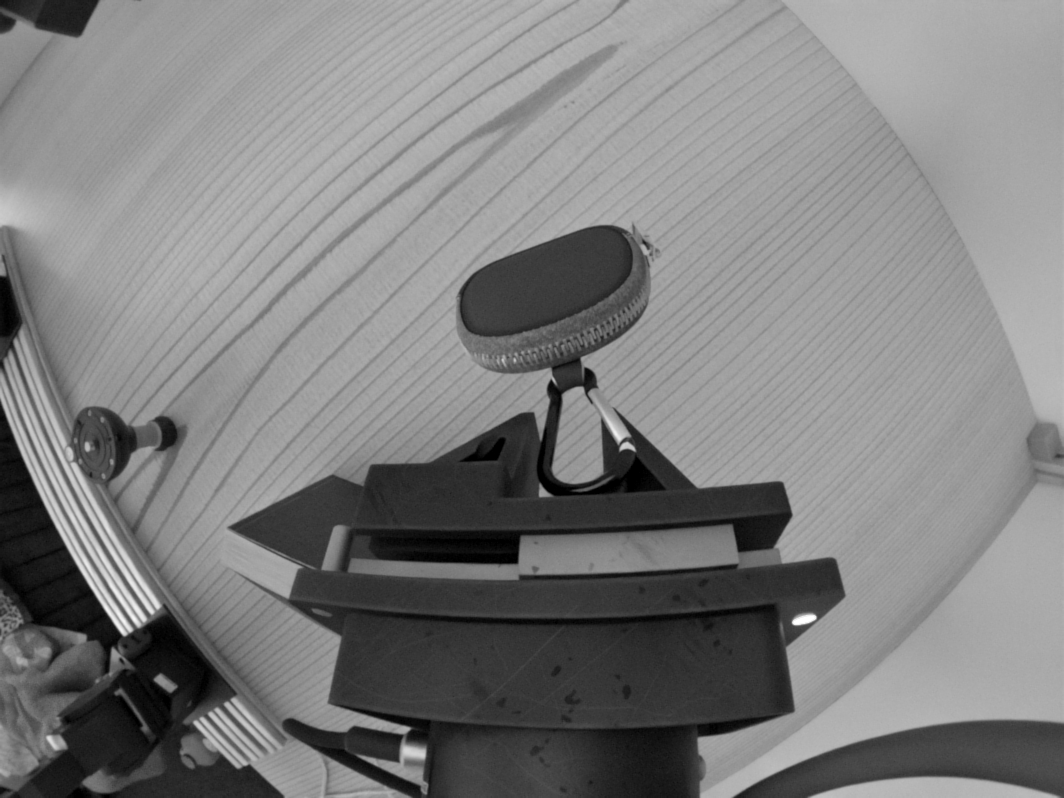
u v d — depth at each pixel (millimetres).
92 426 327
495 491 92
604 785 58
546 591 76
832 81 416
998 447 433
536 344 154
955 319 427
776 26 413
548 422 141
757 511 80
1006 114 265
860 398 433
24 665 674
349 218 431
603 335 154
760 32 414
